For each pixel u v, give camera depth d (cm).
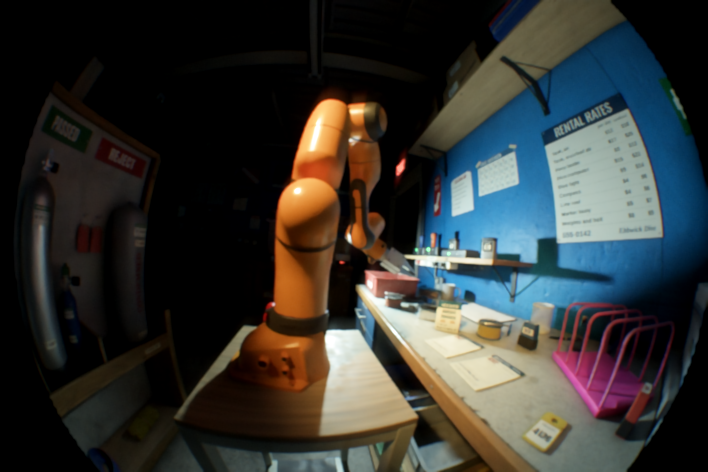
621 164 20.4
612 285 25.3
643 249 15.6
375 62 109.0
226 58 88.0
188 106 171.8
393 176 265.0
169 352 55.7
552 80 36.7
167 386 52.7
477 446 13.6
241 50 92.9
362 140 46.9
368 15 87.6
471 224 100.3
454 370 30.3
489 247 63.0
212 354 127.0
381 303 84.1
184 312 188.5
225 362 28.6
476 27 70.0
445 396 23.6
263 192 309.3
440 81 118.2
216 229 285.3
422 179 169.1
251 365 27.2
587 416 7.9
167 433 32.6
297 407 22.2
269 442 15.3
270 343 28.5
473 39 75.2
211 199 288.4
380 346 80.5
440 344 42.3
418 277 162.4
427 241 153.1
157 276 226.0
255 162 305.2
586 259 35.8
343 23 96.4
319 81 170.8
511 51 37.0
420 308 65.7
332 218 26.6
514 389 21.0
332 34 104.2
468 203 103.4
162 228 262.8
